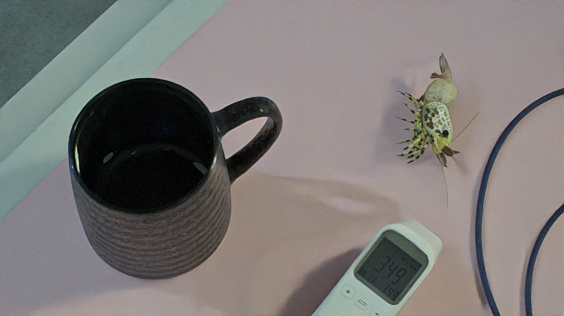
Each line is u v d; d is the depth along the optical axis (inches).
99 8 67.87
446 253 25.43
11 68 65.79
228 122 23.00
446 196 26.08
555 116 27.14
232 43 27.83
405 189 26.13
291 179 26.17
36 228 25.43
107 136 24.93
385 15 28.33
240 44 27.82
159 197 25.55
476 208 25.86
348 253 25.37
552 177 26.38
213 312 24.64
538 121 27.06
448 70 26.55
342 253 25.37
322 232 25.59
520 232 25.71
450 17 28.37
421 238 23.94
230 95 27.15
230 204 25.16
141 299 24.73
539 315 24.79
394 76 27.52
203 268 25.11
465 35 28.13
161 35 27.93
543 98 27.17
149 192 25.60
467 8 28.51
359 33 28.06
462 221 25.80
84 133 23.48
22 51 66.34
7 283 24.80
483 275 25.03
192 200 22.22
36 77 28.10
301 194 26.01
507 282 25.14
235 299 24.80
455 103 27.22
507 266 25.32
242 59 27.62
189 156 25.98
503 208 25.98
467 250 25.47
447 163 26.47
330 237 25.54
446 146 25.95
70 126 26.70
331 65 27.61
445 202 26.01
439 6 28.51
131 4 29.17
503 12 28.49
